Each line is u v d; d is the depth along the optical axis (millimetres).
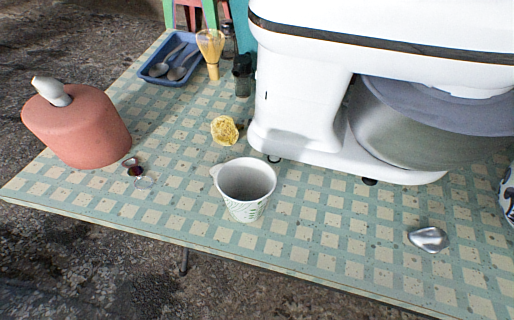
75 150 455
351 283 404
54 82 402
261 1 326
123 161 515
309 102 414
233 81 673
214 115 601
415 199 491
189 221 451
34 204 467
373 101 375
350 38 320
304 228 451
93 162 490
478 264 428
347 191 496
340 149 490
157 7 2104
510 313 394
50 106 431
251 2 341
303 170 520
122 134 502
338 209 474
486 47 297
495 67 310
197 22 2118
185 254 1026
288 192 490
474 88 337
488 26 286
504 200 355
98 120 438
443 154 371
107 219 449
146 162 519
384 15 297
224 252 425
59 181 489
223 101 629
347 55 337
